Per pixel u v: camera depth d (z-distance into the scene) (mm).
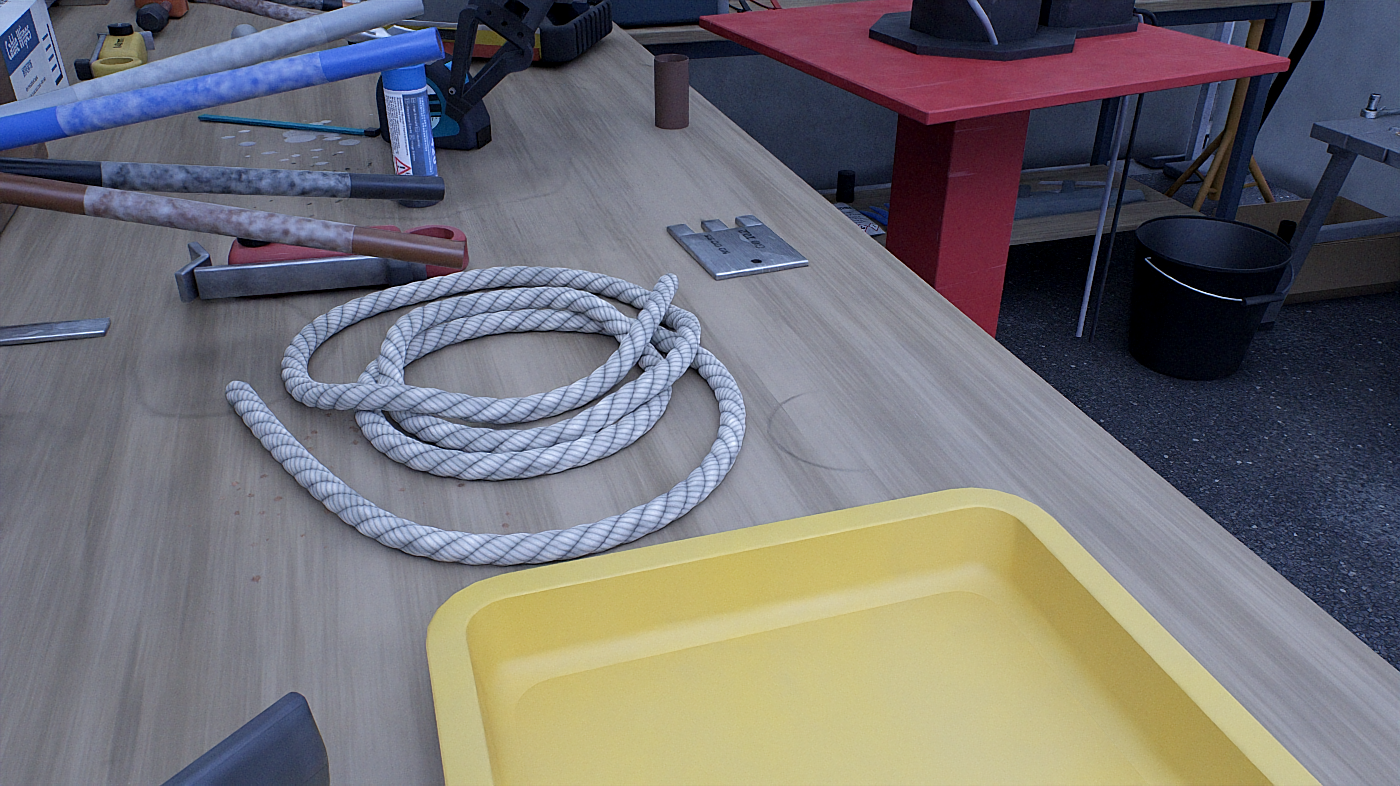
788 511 411
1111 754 307
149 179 362
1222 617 363
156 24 1068
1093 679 326
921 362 515
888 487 425
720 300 572
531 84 950
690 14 1928
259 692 329
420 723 319
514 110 879
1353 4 2888
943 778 299
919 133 1196
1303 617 363
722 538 347
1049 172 2877
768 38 1147
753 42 1145
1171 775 296
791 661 336
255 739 131
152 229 648
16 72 763
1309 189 3066
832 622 352
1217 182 2986
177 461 436
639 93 929
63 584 371
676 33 1911
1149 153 3437
